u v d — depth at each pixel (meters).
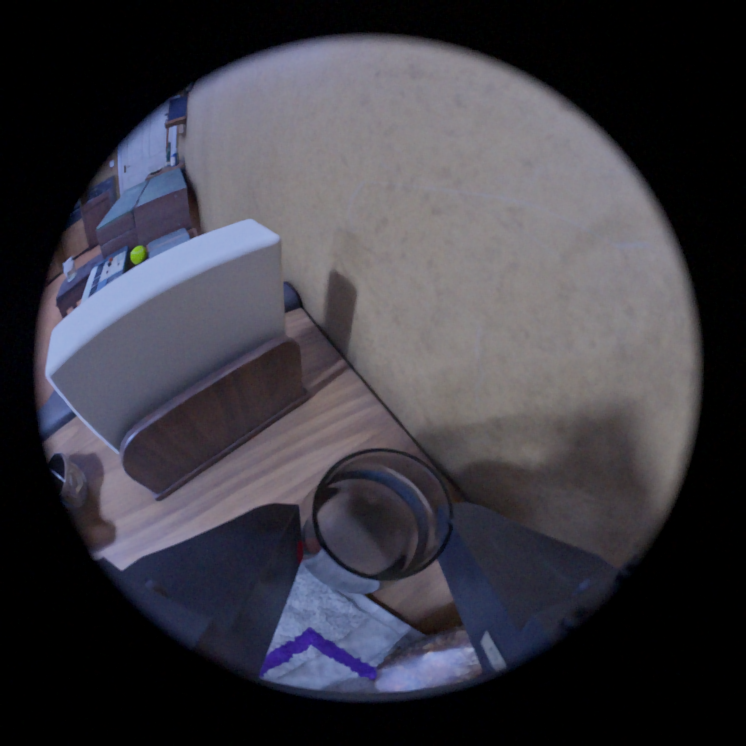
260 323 0.132
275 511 0.087
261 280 0.114
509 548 0.058
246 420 0.157
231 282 0.103
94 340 0.061
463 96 0.060
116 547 0.090
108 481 0.119
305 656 0.082
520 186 0.070
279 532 0.072
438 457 0.182
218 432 0.142
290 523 0.081
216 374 0.120
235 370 0.124
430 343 0.146
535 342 0.094
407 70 0.065
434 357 0.147
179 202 0.715
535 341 0.094
